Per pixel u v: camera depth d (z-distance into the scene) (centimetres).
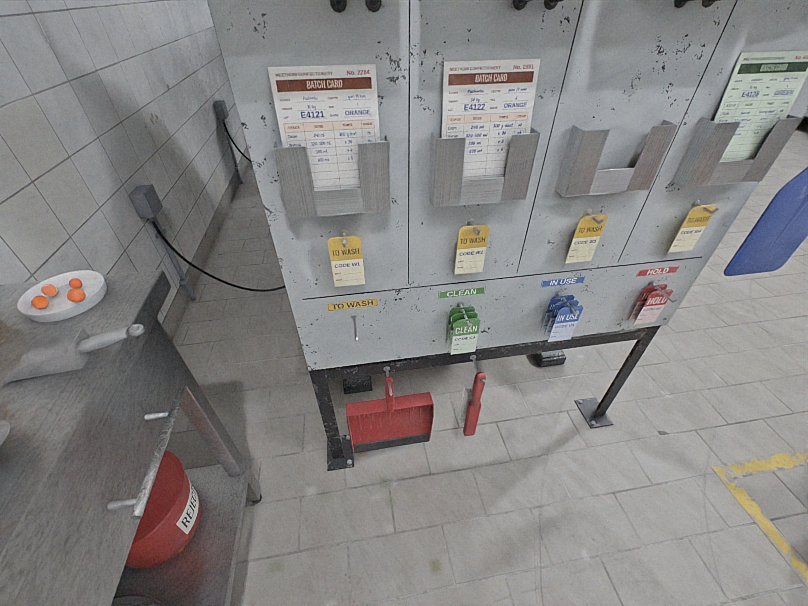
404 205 66.8
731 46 58.3
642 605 96.1
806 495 116.5
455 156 59.0
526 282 84.2
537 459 125.7
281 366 156.7
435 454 127.1
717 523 110.6
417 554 104.9
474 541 107.2
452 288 81.7
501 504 114.8
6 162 94.8
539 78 56.7
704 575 100.9
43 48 111.2
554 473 122.1
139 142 158.3
